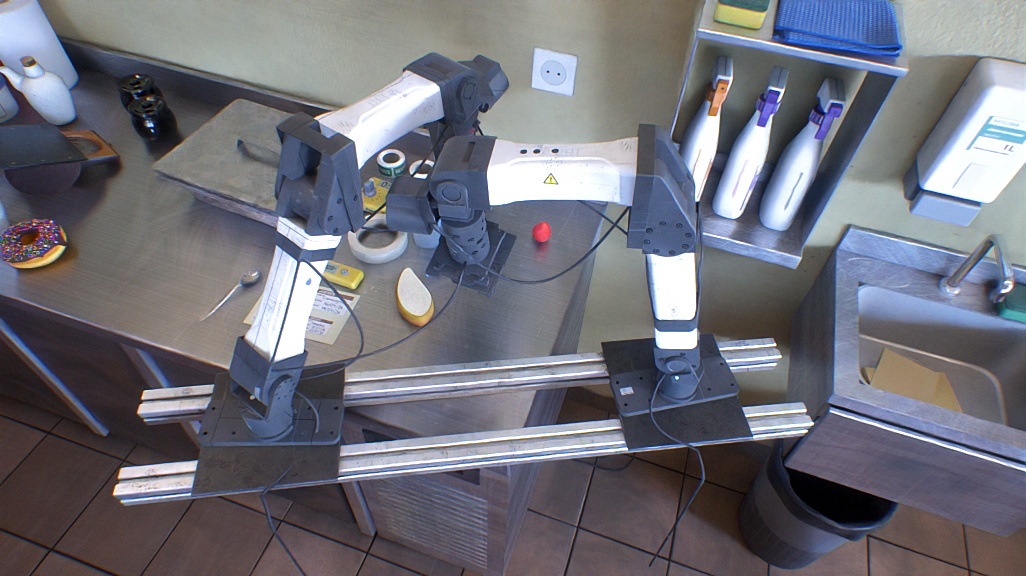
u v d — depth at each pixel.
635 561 1.715
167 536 1.709
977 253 1.133
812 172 1.034
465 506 1.224
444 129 0.885
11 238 1.174
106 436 1.881
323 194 0.751
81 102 1.519
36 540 1.690
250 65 1.450
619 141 0.714
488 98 0.926
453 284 1.207
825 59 0.844
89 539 1.695
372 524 1.536
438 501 1.256
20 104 1.503
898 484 1.154
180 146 1.299
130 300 1.150
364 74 1.360
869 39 0.842
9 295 1.147
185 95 1.556
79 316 1.123
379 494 1.345
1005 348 1.212
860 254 1.260
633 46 1.119
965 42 0.950
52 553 1.669
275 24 1.343
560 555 1.716
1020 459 1.021
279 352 0.836
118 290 1.164
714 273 1.441
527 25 1.156
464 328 1.141
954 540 1.792
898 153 1.103
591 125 1.264
